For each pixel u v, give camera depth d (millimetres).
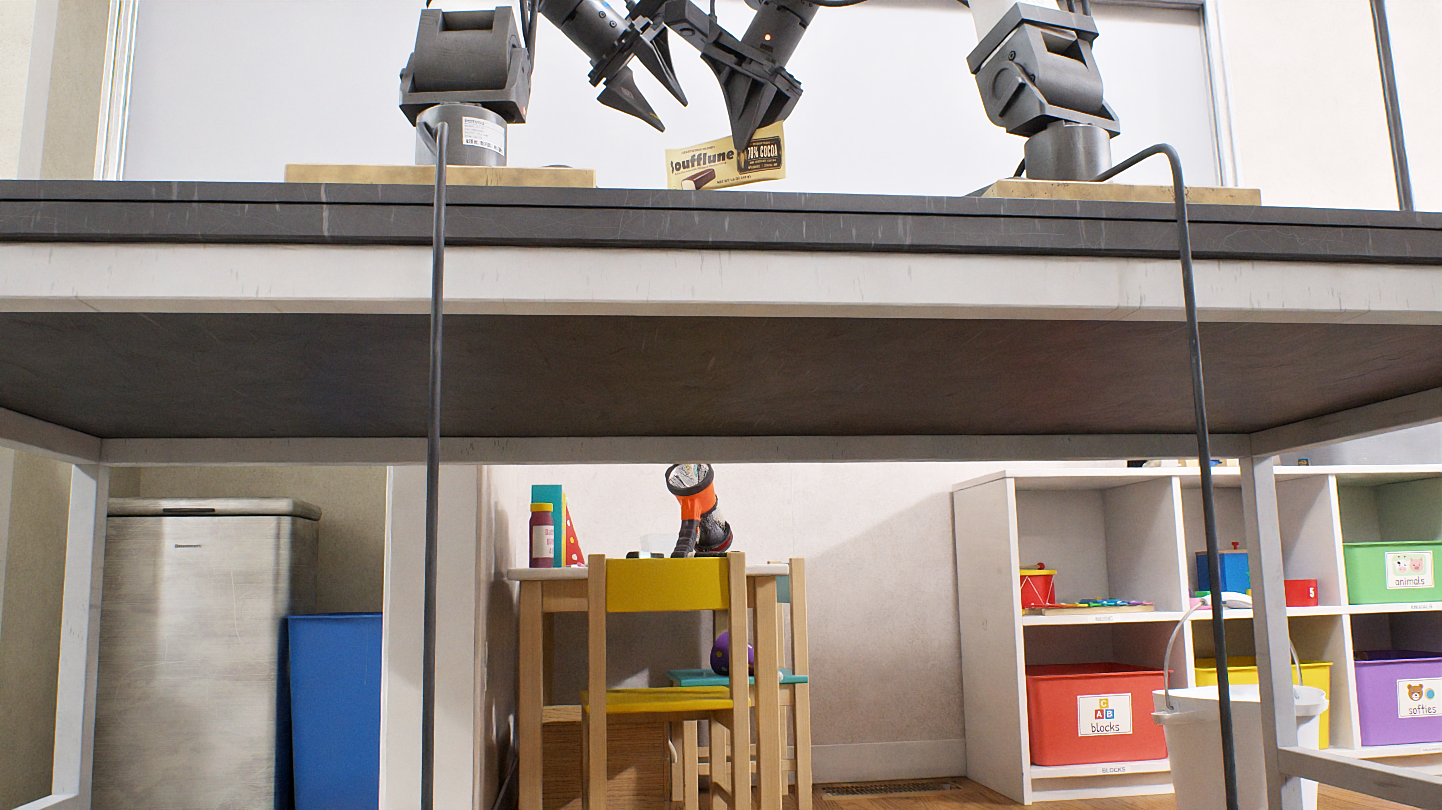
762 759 1860
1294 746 1537
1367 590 2471
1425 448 2561
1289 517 2612
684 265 672
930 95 1686
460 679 1592
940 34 1705
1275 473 2445
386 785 1555
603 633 1782
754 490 2676
